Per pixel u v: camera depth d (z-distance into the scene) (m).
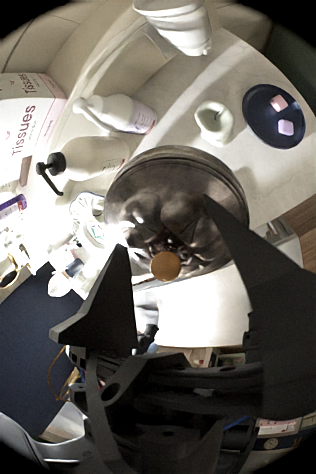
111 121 0.158
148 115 0.195
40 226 0.413
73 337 0.064
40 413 0.401
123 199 0.096
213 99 0.169
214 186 0.078
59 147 0.212
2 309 0.753
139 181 0.086
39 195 0.268
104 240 0.455
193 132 0.220
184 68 0.145
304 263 0.960
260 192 0.226
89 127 0.225
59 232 0.580
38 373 0.685
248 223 0.091
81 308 0.084
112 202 0.103
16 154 0.137
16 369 0.559
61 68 0.088
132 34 0.058
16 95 0.058
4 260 0.498
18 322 0.817
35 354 0.776
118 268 0.103
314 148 0.125
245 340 0.281
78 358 0.077
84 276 0.692
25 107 0.081
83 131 0.224
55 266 0.833
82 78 0.100
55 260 0.776
